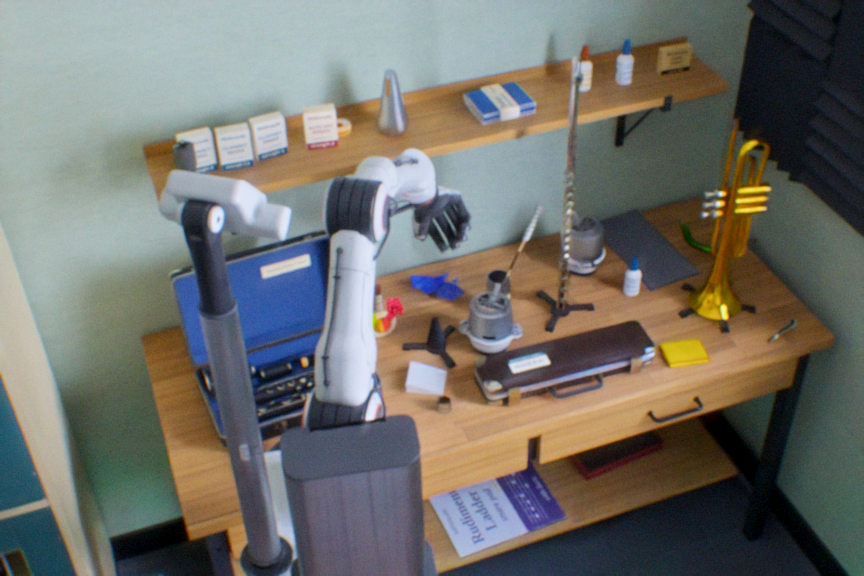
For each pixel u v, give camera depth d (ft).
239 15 7.189
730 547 9.833
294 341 8.075
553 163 8.928
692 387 7.997
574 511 9.433
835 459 9.018
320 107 7.457
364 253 5.758
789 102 8.360
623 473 9.753
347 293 5.772
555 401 7.794
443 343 8.168
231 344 4.941
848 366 8.540
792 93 8.180
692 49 8.745
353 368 5.779
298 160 7.481
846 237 8.176
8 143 7.137
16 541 6.782
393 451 5.071
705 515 10.111
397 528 5.296
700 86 8.188
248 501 5.616
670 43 8.589
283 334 8.086
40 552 6.913
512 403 7.721
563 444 7.951
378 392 5.942
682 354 8.087
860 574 9.075
